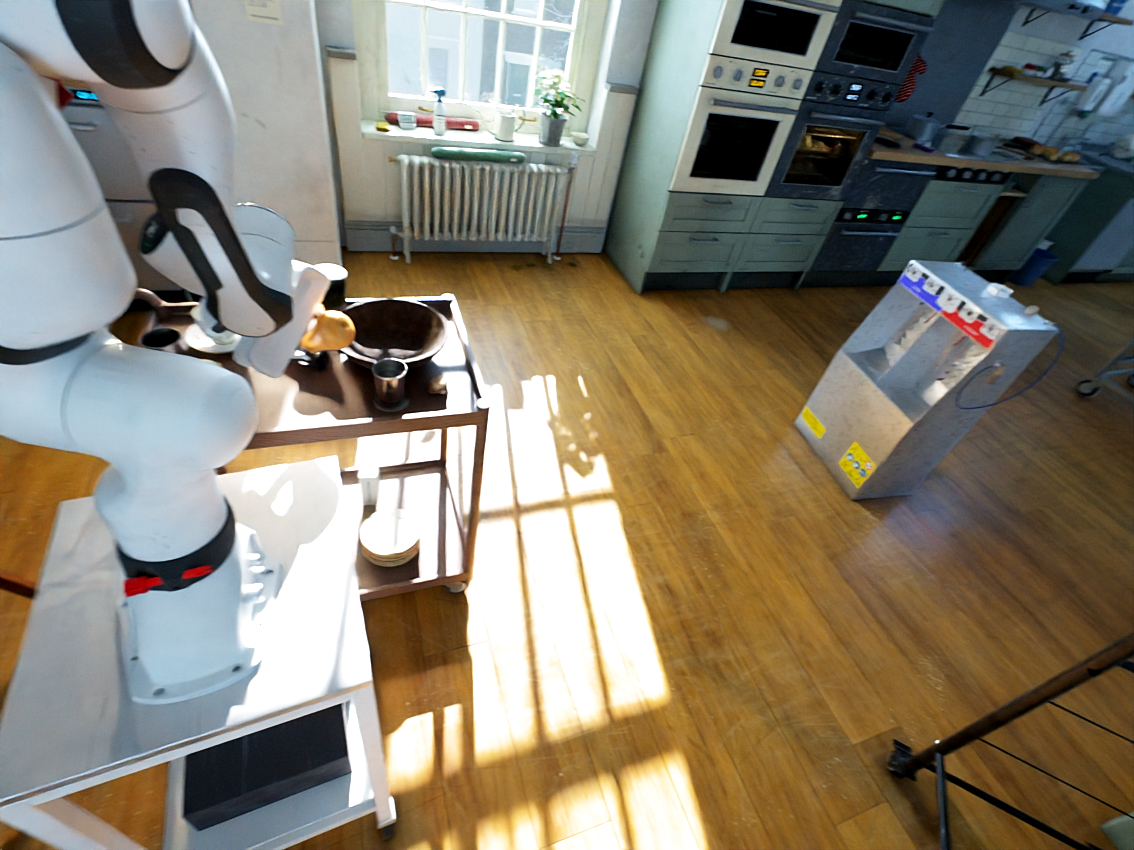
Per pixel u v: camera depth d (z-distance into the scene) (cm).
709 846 127.0
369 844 116.7
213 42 180.8
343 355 121.1
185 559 62.5
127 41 36.4
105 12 34.9
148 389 48.2
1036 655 182.0
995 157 348.8
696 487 212.3
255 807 99.8
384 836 114.4
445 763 130.1
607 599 169.7
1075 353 366.7
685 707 149.5
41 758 58.0
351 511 162.4
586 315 293.2
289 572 78.0
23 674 63.3
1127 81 394.6
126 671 65.4
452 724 136.5
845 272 373.1
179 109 51.2
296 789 101.7
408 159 269.9
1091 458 275.7
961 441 266.8
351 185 279.3
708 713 149.4
